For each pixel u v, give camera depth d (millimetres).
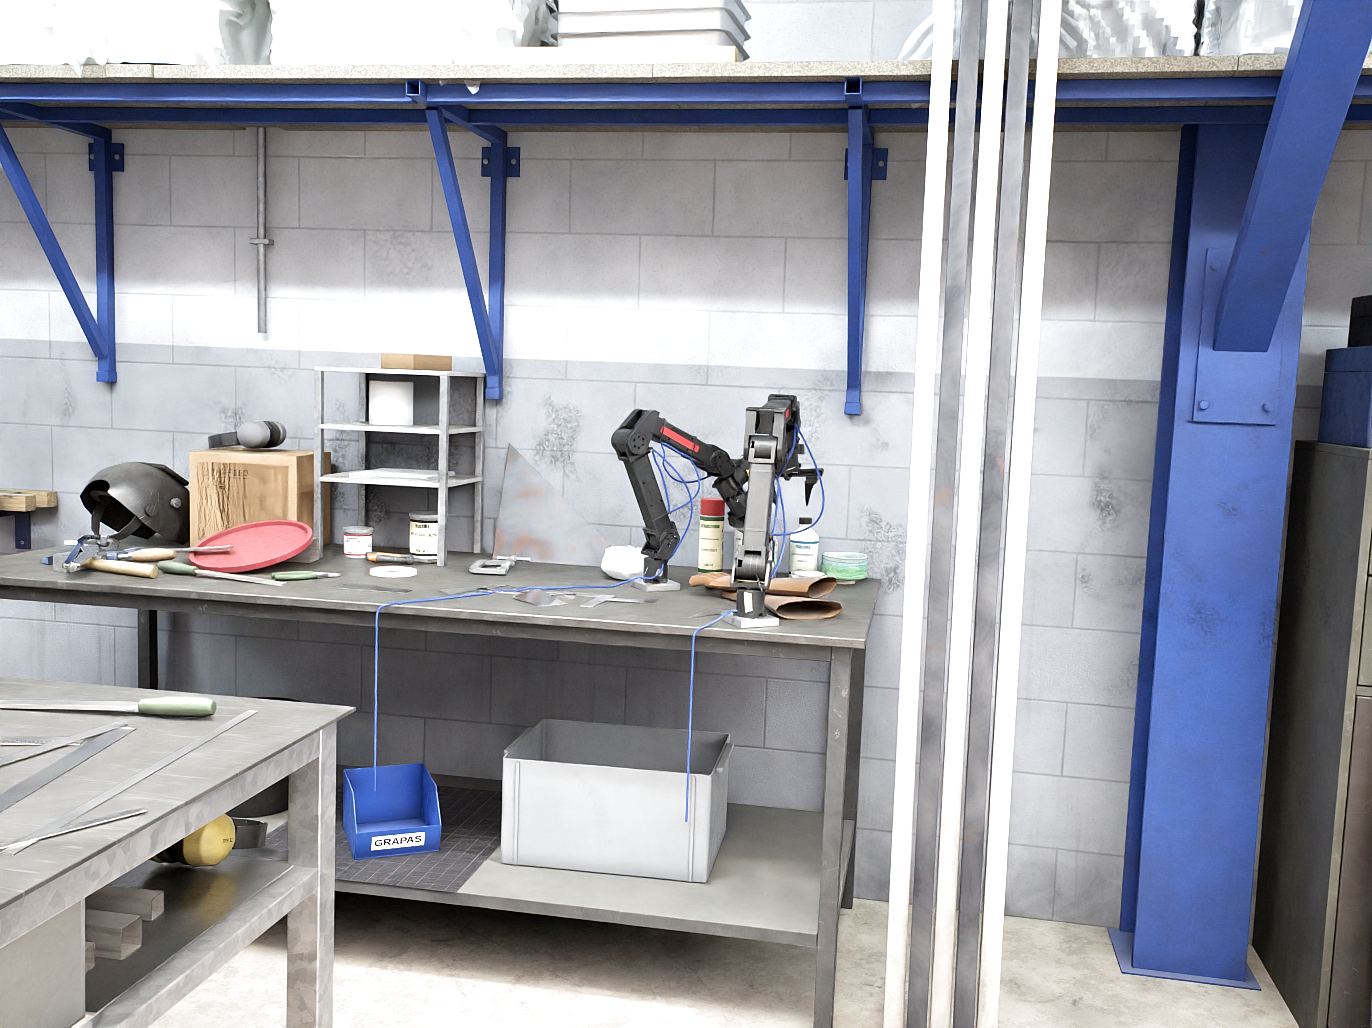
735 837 3256
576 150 3460
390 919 3281
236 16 3129
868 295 3352
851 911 3435
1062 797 3388
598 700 3606
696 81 2809
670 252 3440
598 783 2962
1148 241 3210
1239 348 2955
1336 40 2376
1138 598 3301
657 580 3113
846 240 3349
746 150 3375
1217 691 3057
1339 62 2407
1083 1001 2986
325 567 3254
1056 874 3412
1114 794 3362
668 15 2891
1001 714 2545
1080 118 2930
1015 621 2548
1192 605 3048
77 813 1391
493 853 3089
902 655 2585
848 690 2640
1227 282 2864
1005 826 2534
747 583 2692
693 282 3436
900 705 2582
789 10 3318
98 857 1328
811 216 3360
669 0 2888
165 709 1763
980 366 2583
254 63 3229
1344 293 3138
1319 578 2932
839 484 3416
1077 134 3216
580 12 2932
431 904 3380
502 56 2855
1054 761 3383
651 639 2709
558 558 3463
